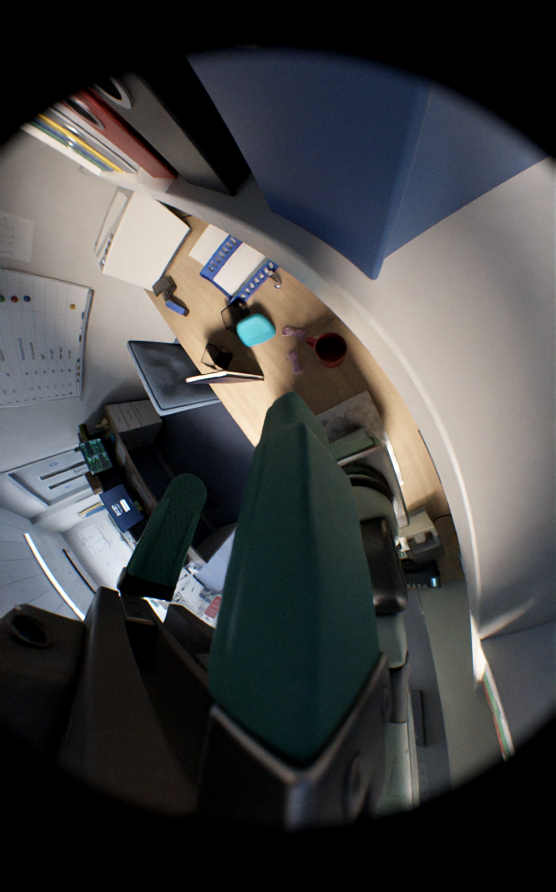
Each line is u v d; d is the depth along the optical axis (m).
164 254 0.448
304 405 0.054
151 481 2.029
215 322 0.535
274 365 0.505
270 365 0.510
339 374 0.434
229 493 1.924
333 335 0.341
